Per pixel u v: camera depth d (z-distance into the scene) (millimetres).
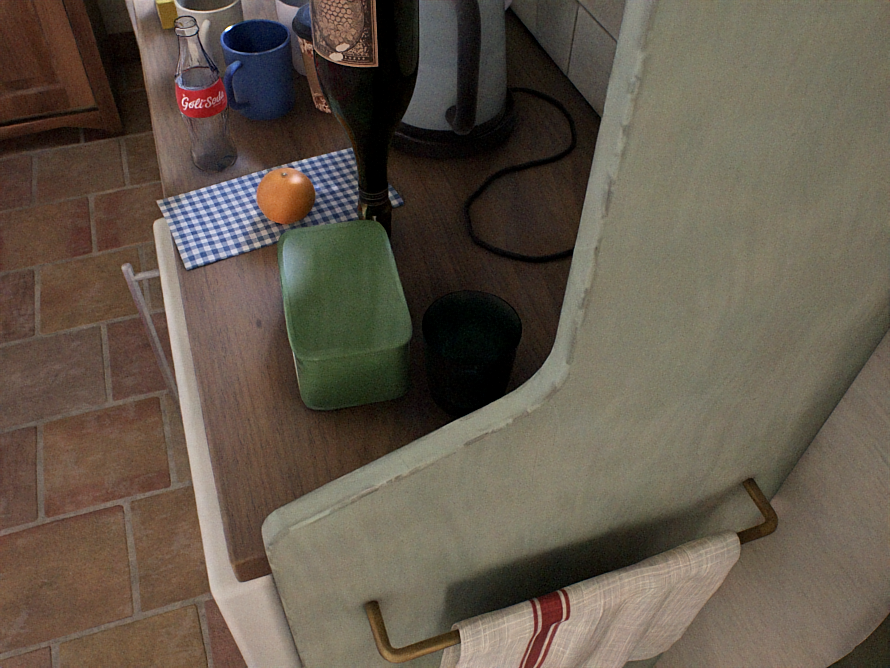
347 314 657
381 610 691
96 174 2293
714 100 372
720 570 728
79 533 1554
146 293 1989
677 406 594
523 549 697
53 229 2132
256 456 650
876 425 666
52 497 1604
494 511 620
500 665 701
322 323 649
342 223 729
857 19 364
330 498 538
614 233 420
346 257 701
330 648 717
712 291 494
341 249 708
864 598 729
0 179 2267
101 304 1958
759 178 427
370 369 654
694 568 704
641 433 607
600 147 392
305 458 650
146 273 929
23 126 2290
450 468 546
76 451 1678
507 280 794
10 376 1802
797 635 847
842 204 472
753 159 414
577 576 798
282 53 908
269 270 792
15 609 1448
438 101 878
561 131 966
